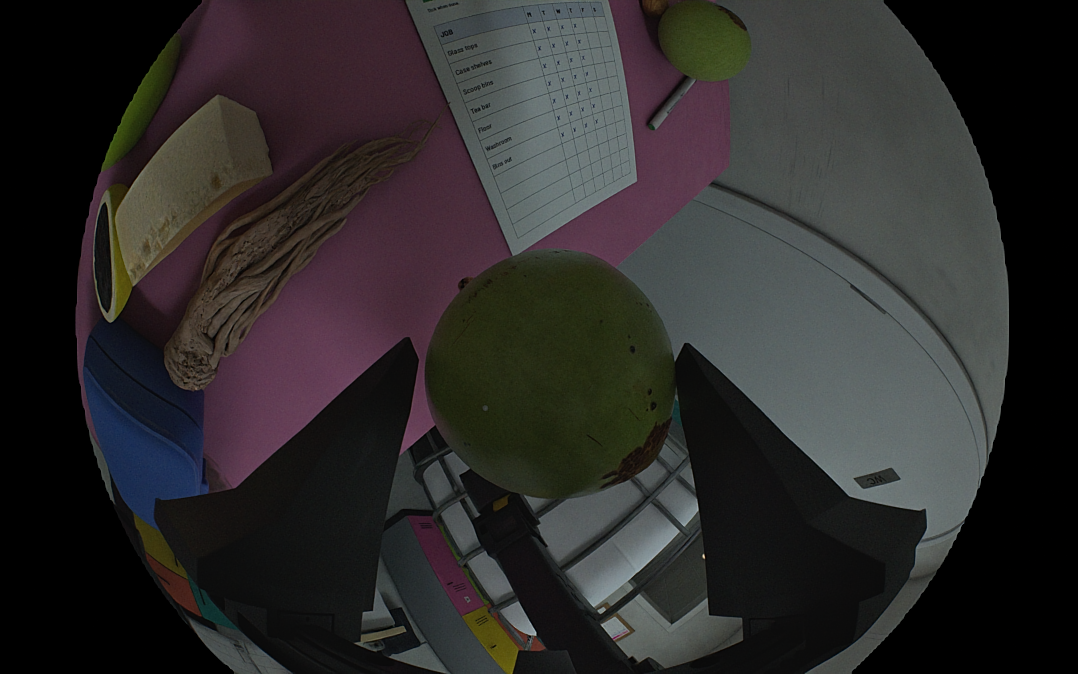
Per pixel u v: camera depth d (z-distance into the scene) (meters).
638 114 0.204
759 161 0.339
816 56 0.125
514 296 0.062
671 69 0.189
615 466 0.061
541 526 0.846
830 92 0.150
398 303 0.181
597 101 0.175
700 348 0.939
